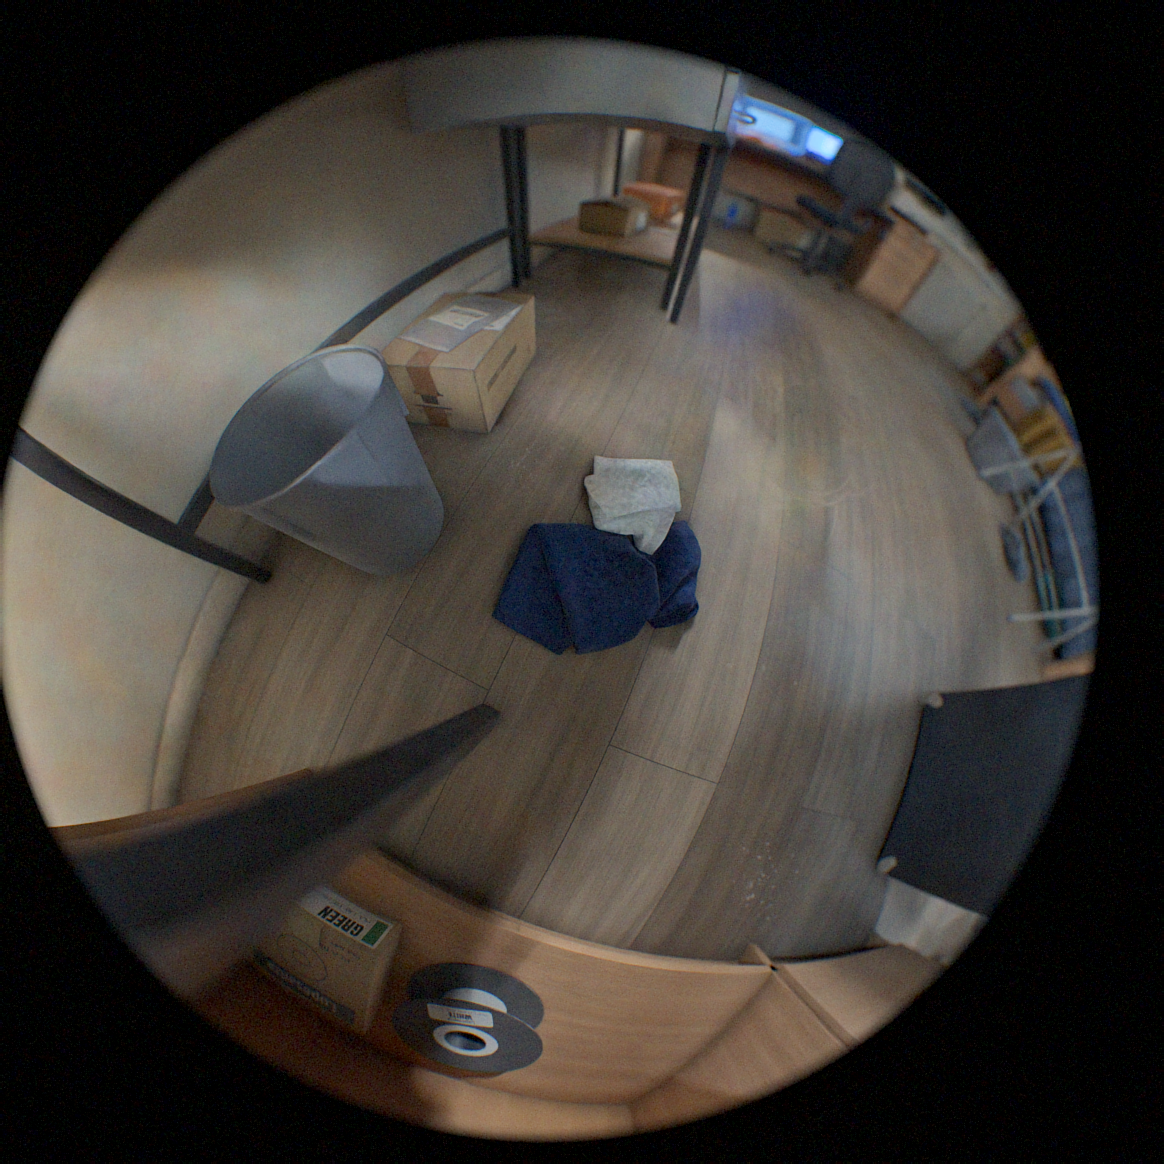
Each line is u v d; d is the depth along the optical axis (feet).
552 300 2.334
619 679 1.371
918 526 1.633
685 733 1.291
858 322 2.869
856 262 3.164
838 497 1.678
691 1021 0.582
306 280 0.972
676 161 3.167
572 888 1.081
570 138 1.458
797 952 0.815
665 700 1.338
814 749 1.226
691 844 1.128
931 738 1.012
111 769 0.611
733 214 3.776
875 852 0.971
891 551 1.559
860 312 3.107
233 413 1.049
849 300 3.268
